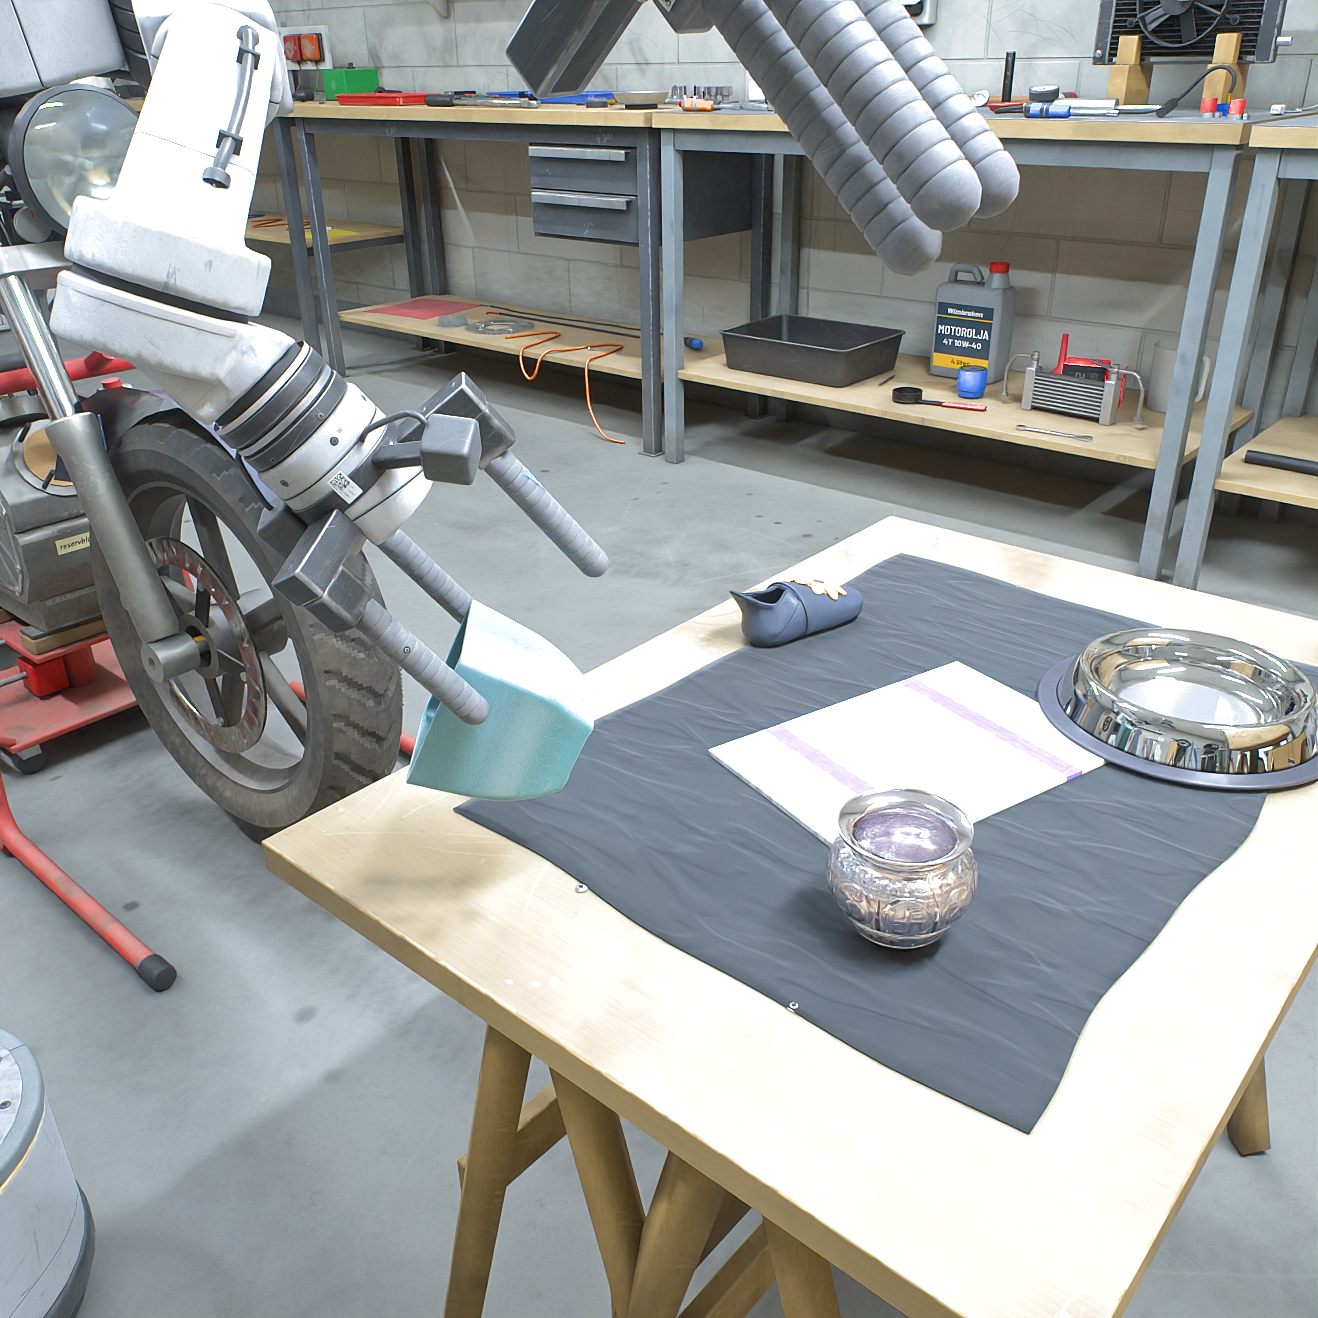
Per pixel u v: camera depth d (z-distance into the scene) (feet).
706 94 11.294
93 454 4.815
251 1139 4.141
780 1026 2.062
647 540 9.211
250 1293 3.622
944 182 0.935
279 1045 4.535
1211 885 2.390
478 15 13.076
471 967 2.209
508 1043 2.494
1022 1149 1.824
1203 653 3.128
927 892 2.087
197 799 6.063
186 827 5.842
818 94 1.013
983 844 2.521
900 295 10.914
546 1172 3.999
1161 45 8.185
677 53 11.572
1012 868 2.445
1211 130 7.048
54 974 4.910
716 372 10.483
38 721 6.362
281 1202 3.910
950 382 10.035
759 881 2.420
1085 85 9.245
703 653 3.355
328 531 1.910
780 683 3.177
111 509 4.840
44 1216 3.216
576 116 10.165
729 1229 2.951
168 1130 4.182
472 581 8.542
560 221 10.983
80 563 6.027
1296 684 2.902
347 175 15.520
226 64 2.176
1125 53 8.258
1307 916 2.301
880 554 3.996
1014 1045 2.000
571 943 2.264
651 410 10.968
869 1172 1.791
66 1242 3.334
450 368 14.461
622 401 12.946
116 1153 4.097
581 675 2.360
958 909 2.115
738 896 2.376
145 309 1.698
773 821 2.609
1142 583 3.745
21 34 2.505
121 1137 4.158
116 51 2.638
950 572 3.834
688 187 10.646
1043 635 3.416
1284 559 8.668
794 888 2.398
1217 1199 3.864
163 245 1.682
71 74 2.608
